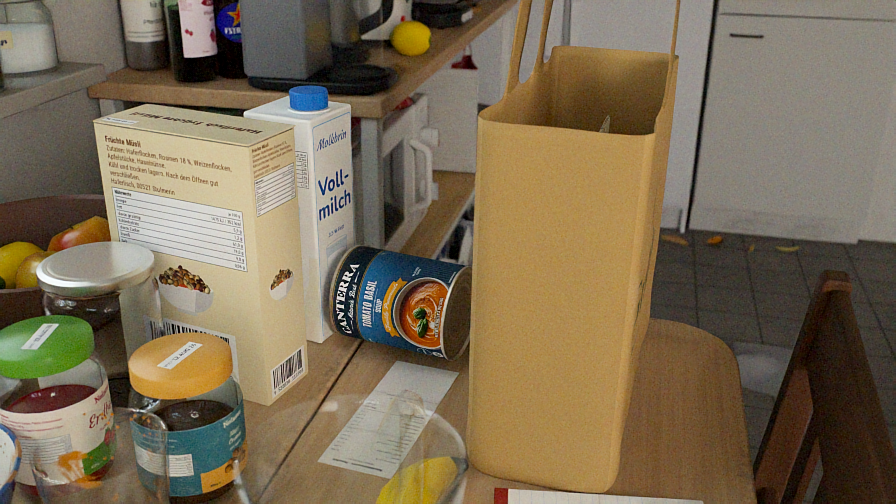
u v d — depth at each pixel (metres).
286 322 0.745
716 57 2.845
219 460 0.612
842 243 3.037
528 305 0.600
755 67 2.831
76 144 1.317
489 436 0.646
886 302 2.623
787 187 2.953
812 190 2.939
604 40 2.891
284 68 1.247
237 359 0.739
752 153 2.936
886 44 2.723
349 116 0.815
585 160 0.551
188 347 0.621
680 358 0.834
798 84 2.823
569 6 2.874
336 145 0.804
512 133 0.556
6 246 0.877
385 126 1.483
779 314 2.543
